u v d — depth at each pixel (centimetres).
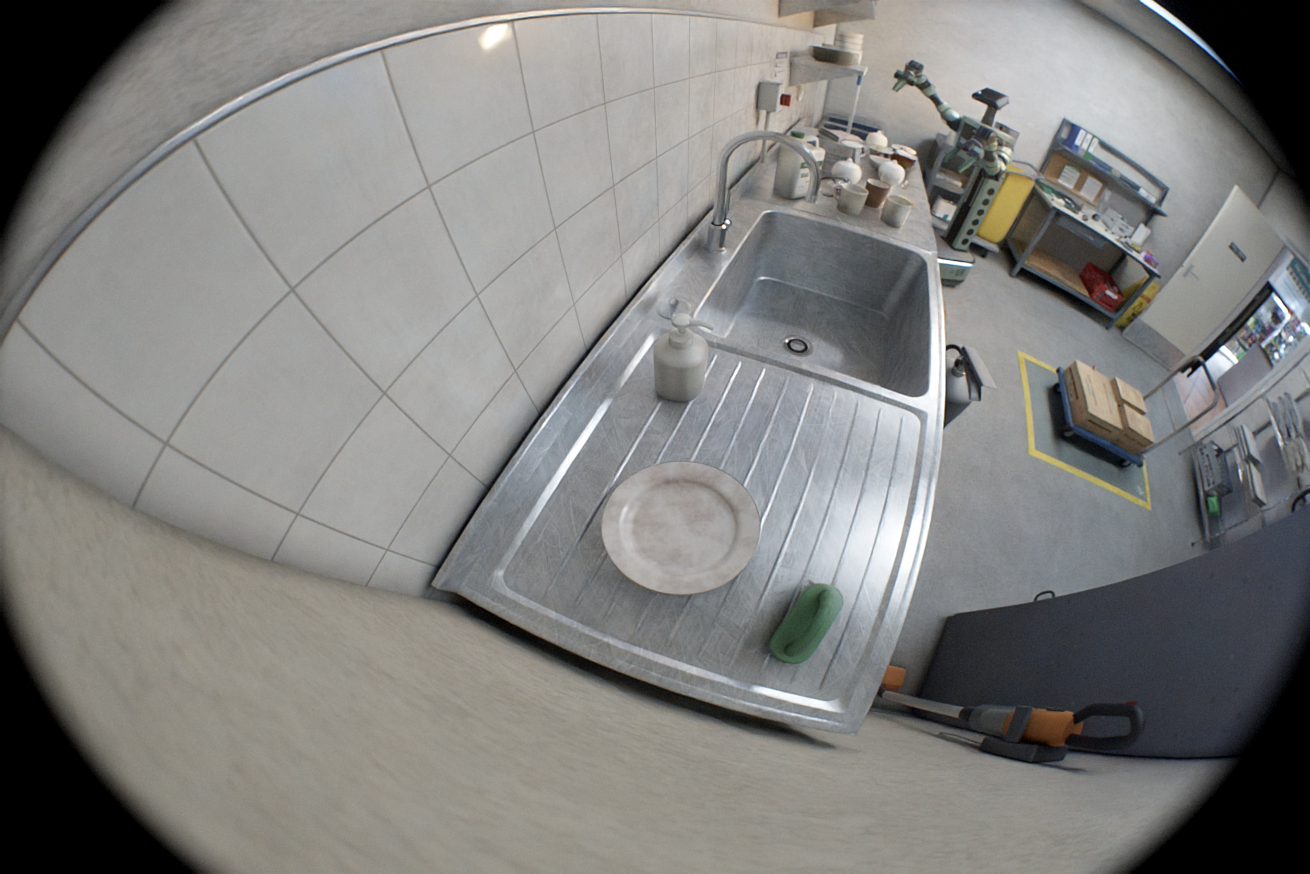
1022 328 204.4
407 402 37.0
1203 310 128.1
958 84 160.0
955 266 202.8
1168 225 130.0
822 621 43.6
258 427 21.5
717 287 89.5
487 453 54.4
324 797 5.6
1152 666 28.6
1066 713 32.2
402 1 12.0
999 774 25.7
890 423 67.8
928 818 15.2
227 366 17.6
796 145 61.3
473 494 54.5
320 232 20.5
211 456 17.8
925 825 13.9
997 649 83.3
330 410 28.1
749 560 52.4
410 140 22.6
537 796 13.1
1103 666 42.0
